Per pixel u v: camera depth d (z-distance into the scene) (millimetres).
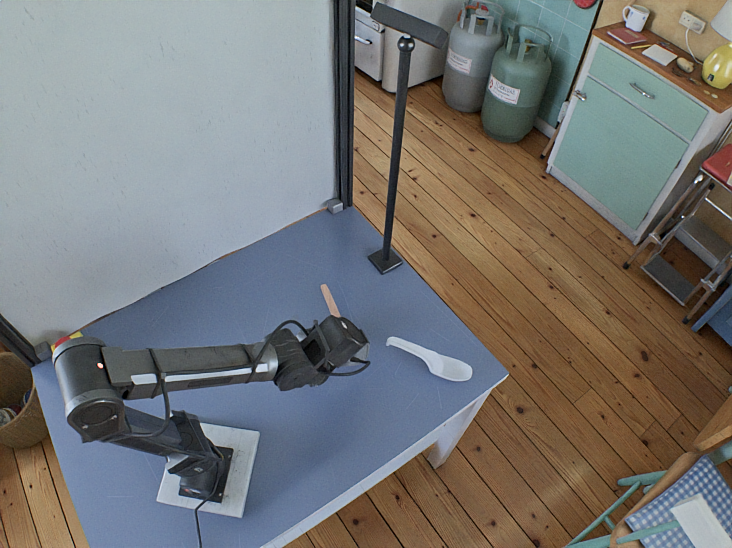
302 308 1043
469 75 2487
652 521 984
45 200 749
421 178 2354
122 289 995
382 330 1014
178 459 654
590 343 1811
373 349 986
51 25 573
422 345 994
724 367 1741
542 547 1368
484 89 2563
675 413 1629
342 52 873
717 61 1489
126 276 979
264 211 1100
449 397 925
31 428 1441
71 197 777
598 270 2031
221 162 930
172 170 876
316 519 1214
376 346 991
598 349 1795
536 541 1380
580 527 1400
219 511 773
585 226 2189
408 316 1035
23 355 899
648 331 1845
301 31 829
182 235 1000
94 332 992
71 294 924
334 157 1114
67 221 803
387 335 1007
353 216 1209
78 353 472
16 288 824
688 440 1563
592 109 1963
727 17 1358
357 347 712
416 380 946
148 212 903
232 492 794
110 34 636
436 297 1066
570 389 1694
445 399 923
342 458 851
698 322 1806
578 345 1806
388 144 2509
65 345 474
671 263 2066
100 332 993
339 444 866
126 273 974
